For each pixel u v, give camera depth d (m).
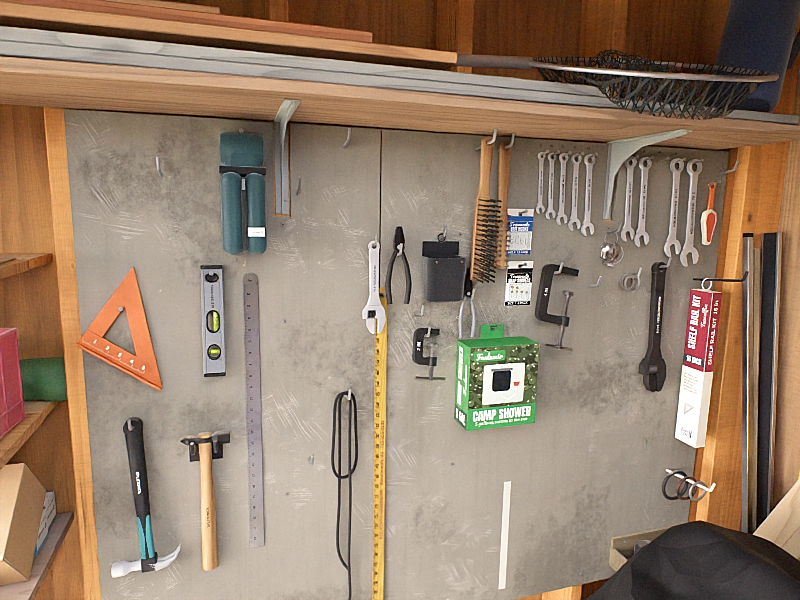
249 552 1.210
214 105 0.940
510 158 1.214
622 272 1.393
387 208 1.180
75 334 1.046
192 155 1.048
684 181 1.406
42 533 1.097
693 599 0.974
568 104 0.973
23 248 1.118
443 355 1.277
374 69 0.863
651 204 1.387
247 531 1.201
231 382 1.138
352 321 1.197
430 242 1.217
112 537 1.116
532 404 1.284
